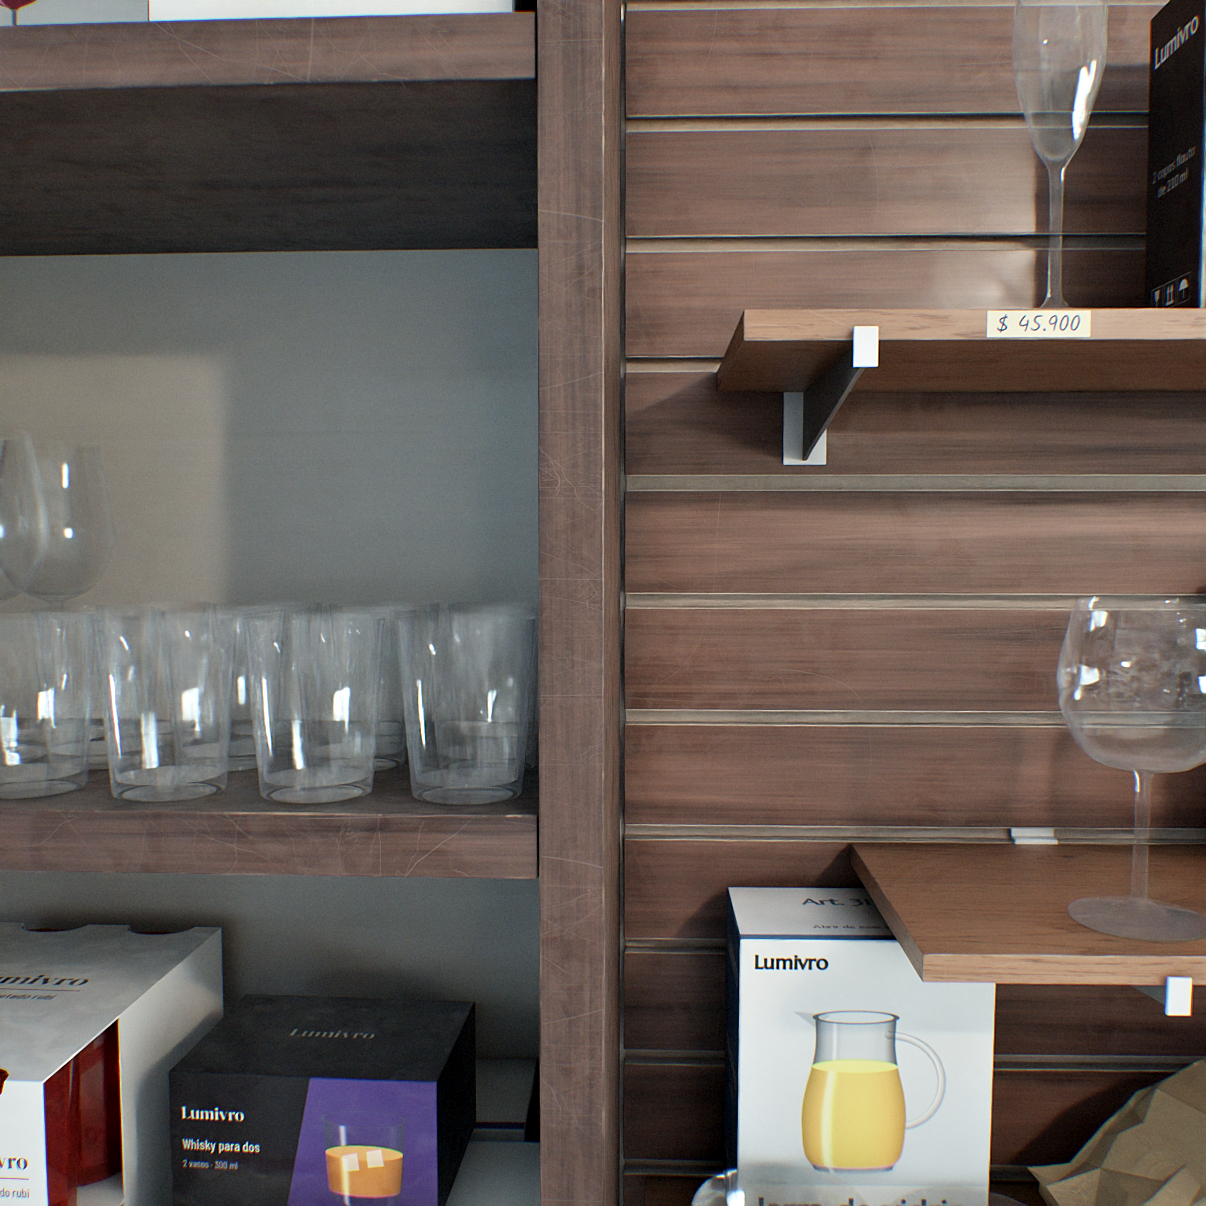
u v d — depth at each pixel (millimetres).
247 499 955
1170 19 799
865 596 943
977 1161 819
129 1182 758
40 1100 650
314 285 943
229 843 625
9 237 892
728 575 932
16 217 839
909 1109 817
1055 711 928
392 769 745
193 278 946
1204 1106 808
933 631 928
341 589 956
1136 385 868
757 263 918
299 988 977
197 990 873
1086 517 918
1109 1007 940
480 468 946
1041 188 905
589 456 602
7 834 630
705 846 946
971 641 928
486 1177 770
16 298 953
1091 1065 951
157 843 627
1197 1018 937
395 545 952
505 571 950
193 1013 865
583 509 604
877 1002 812
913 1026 813
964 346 690
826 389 798
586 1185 625
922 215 910
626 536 934
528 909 965
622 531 953
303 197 796
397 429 947
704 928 950
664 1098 959
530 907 965
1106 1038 941
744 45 908
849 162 910
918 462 921
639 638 938
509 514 947
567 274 597
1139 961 683
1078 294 909
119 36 603
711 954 951
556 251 597
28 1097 651
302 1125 718
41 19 813
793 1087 819
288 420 950
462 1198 744
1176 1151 797
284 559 957
